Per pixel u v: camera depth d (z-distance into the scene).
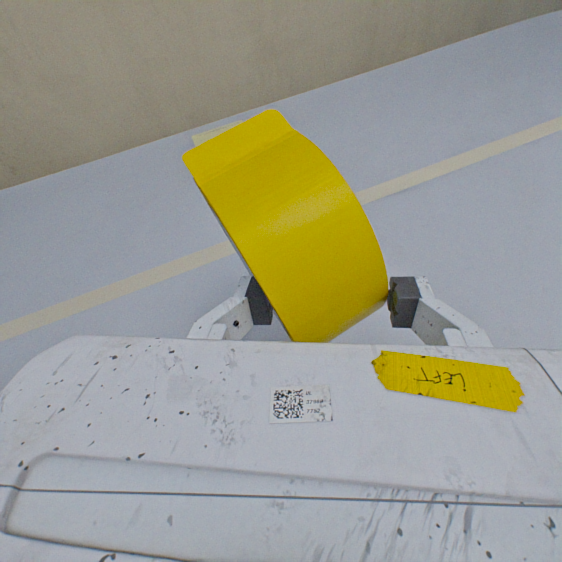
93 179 0.521
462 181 0.383
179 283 0.346
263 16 0.654
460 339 0.095
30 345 0.322
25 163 0.684
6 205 0.508
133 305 0.336
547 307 0.267
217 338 0.105
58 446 0.072
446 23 0.818
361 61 0.804
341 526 0.057
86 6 0.546
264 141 0.125
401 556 0.053
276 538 0.056
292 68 0.751
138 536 0.059
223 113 0.767
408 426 0.068
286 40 0.703
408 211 0.364
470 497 0.059
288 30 0.690
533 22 0.666
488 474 0.060
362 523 0.057
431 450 0.064
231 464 0.065
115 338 0.100
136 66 0.634
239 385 0.081
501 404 0.070
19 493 0.066
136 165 0.529
